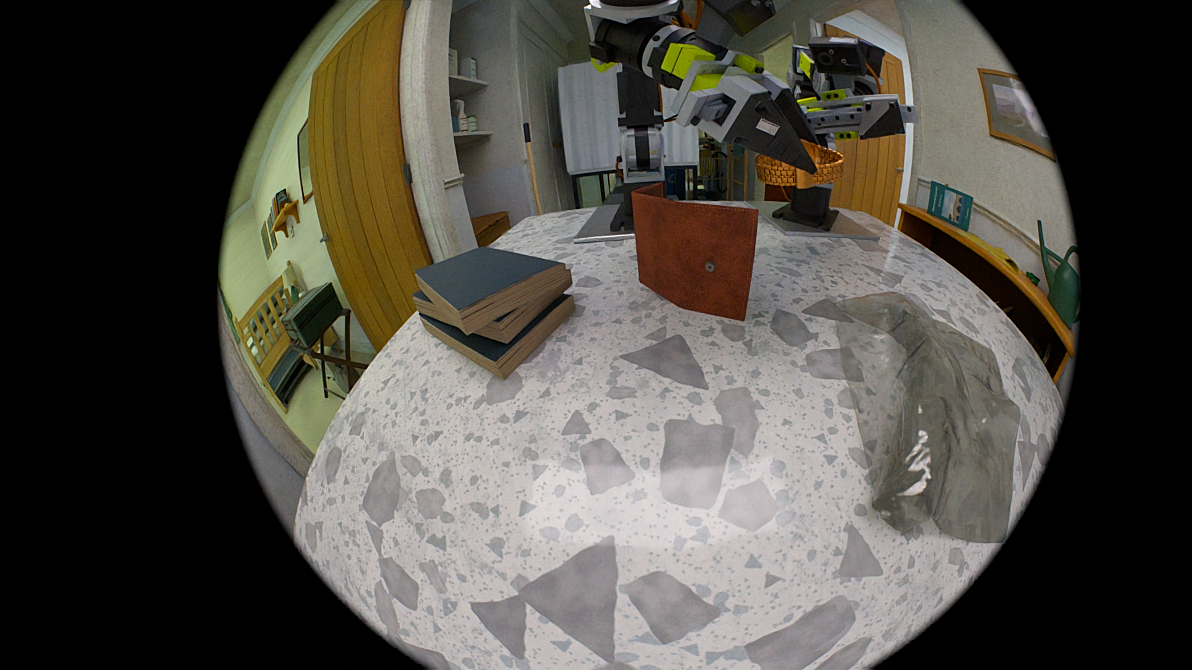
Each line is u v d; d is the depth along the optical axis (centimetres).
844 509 9.1
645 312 27.1
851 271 32.0
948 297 24.0
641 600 6.9
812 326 23.1
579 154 181.8
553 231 53.8
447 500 10.4
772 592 6.3
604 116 167.6
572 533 10.2
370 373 19.0
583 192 390.2
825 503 9.9
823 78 26.4
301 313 50.8
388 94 41.4
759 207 58.6
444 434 14.7
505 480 12.5
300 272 84.1
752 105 12.0
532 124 150.5
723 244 21.8
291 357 72.8
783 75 321.3
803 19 93.7
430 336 25.1
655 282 29.4
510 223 160.8
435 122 62.2
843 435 13.3
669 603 6.7
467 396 18.1
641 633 5.2
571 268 37.2
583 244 45.1
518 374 20.4
